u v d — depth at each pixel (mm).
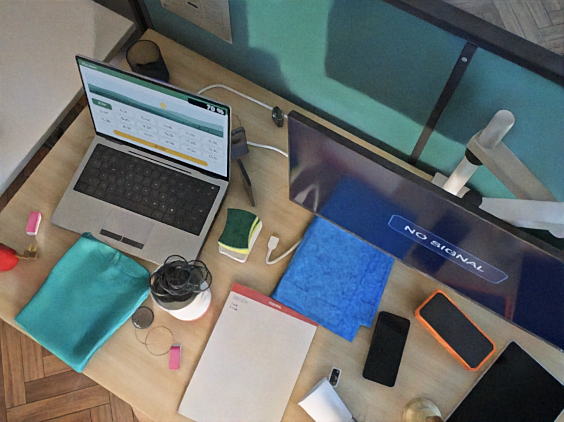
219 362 1159
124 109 1207
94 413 1825
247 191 1236
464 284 990
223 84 1387
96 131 1309
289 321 1187
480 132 1016
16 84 1398
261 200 1285
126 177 1286
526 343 1180
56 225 1255
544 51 864
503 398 1136
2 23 1459
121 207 1263
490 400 1134
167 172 1290
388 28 973
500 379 1148
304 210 1277
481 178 1242
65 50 1432
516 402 1133
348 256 1227
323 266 1219
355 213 977
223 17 1238
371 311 1195
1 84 1398
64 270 1214
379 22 972
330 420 1067
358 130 1360
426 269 1032
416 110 1147
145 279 1219
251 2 1132
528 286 842
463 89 1007
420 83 1061
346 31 1045
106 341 1179
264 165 1315
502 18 2345
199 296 1054
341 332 1182
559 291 797
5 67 1415
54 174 1306
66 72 1410
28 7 1476
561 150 1006
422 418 1075
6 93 1390
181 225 1247
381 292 1210
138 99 1164
